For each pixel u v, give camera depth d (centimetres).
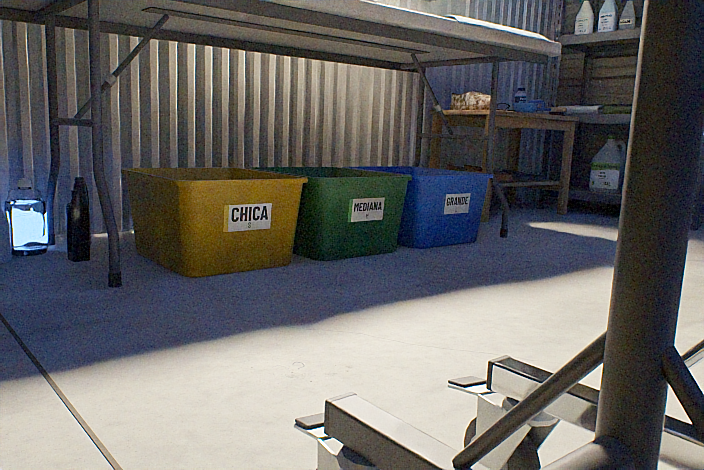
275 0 151.6
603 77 344.2
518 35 208.0
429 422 82.4
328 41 217.7
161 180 153.2
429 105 301.0
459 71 310.8
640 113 29.1
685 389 29.3
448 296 147.3
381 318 127.7
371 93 275.5
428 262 185.5
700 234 266.4
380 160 284.8
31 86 189.9
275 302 136.4
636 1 326.2
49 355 100.5
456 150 318.4
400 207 195.2
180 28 201.6
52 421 78.6
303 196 180.1
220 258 158.2
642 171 29.1
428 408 86.6
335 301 139.1
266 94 242.0
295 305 134.7
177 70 218.3
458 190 211.0
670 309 29.7
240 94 234.0
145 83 211.9
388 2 272.9
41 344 105.3
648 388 30.2
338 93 263.2
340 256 184.1
